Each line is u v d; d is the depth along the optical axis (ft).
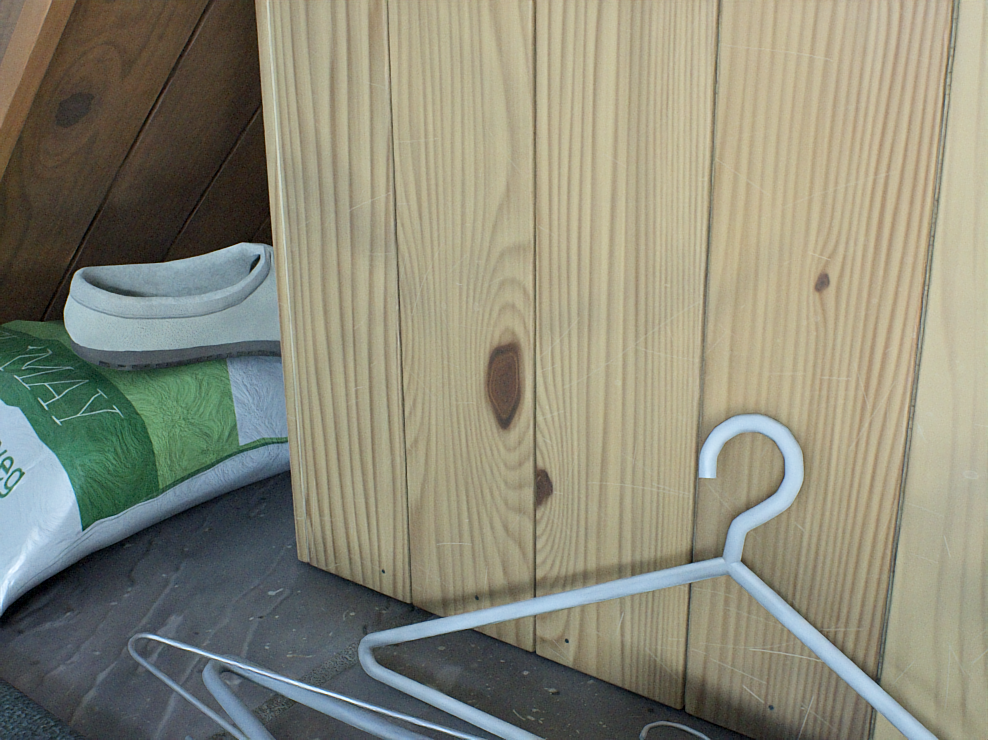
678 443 1.549
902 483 1.359
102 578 2.184
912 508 1.346
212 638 1.945
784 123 1.325
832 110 1.282
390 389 1.913
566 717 1.678
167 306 2.183
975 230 1.212
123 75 2.285
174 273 2.397
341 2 1.749
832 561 1.438
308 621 2.005
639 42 1.424
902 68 1.217
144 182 2.735
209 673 1.460
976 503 1.291
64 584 2.159
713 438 1.466
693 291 1.469
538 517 1.763
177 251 3.207
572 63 1.499
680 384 1.521
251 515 2.500
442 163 1.699
